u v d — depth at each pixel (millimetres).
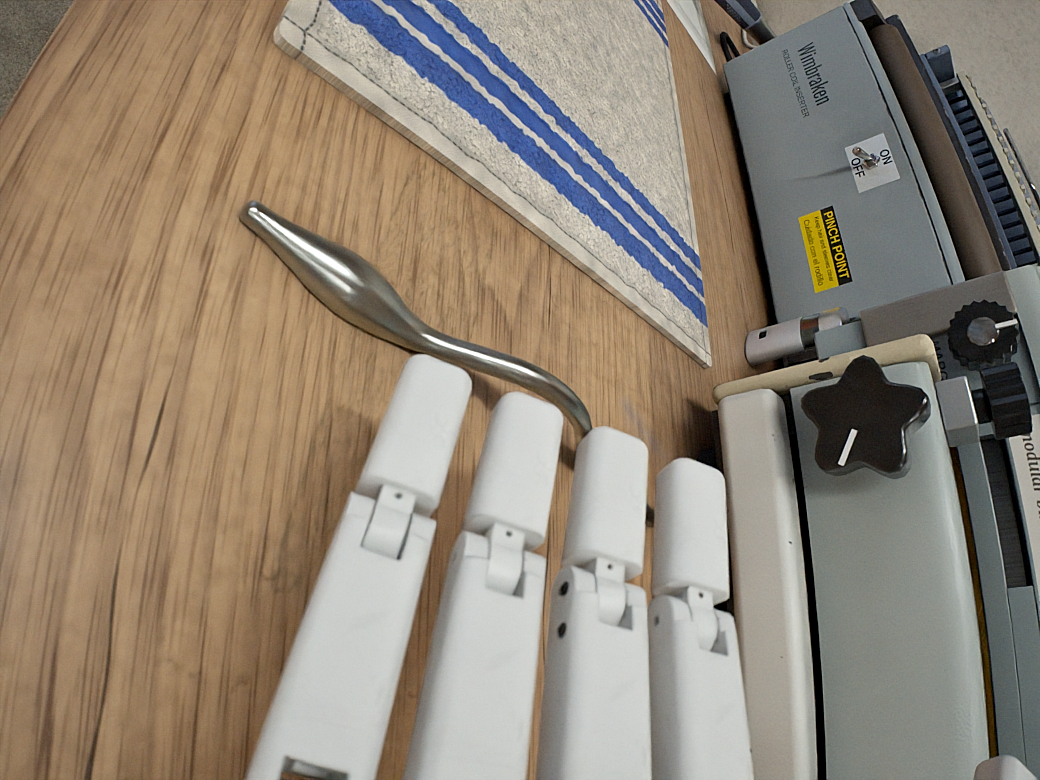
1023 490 231
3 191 87
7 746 71
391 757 123
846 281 420
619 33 349
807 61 494
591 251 243
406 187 171
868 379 202
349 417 138
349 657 71
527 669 80
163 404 105
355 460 136
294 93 145
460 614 82
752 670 210
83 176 99
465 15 211
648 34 400
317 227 142
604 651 87
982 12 649
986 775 105
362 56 162
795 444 266
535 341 204
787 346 375
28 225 90
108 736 83
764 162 499
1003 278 257
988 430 249
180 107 118
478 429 171
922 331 280
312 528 123
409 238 167
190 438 107
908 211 399
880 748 184
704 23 601
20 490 82
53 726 77
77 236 97
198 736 94
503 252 201
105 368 97
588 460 113
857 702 195
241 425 116
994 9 637
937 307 277
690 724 84
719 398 272
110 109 105
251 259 126
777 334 384
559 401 165
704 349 322
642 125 334
